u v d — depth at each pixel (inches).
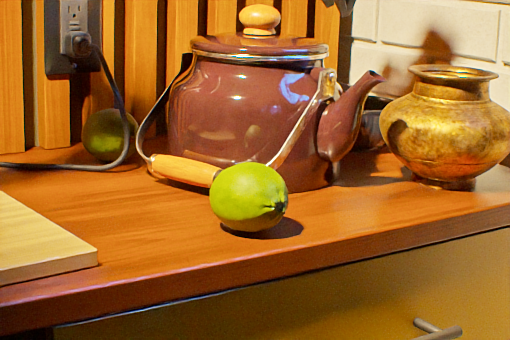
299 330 29.19
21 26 37.66
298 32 46.26
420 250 31.67
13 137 38.71
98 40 39.69
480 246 33.66
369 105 44.28
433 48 44.58
